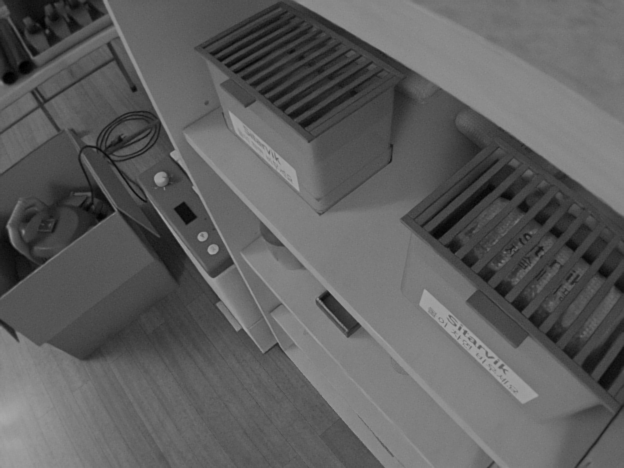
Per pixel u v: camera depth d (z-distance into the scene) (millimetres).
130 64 2049
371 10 99
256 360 1261
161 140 1749
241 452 1131
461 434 524
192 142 448
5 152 1833
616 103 69
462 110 408
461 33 83
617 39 78
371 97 310
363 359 586
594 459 250
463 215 300
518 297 245
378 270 355
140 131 1495
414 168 403
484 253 258
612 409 190
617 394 193
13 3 1078
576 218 246
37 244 1107
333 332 609
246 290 907
